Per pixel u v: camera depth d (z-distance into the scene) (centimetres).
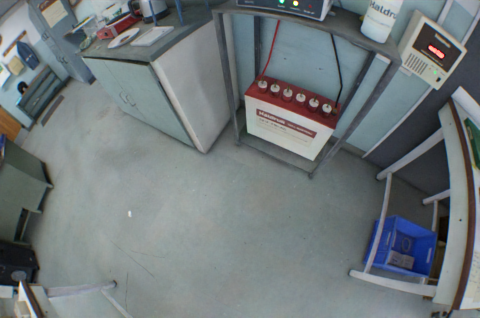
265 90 87.3
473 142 26.3
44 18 70.6
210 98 99.1
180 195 113.1
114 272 86.6
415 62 38.5
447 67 28.7
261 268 89.7
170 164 124.1
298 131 92.8
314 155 103.5
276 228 100.3
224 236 99.9
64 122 165.0
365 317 63.4
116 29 64.3
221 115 121.8
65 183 120.9
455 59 23.8
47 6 63.6
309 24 35.8
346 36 33.1
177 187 115.7
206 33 68.0
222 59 62.8
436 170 74.4
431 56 31.5
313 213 102.6
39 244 87.3
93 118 157.8
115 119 151.7
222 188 114.0
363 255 85.6
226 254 94.7
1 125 103.8
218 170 119.9
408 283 34.9
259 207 107.0
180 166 122.9
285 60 86.7
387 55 29.9
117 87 95.3
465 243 18.0
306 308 74.7
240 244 97.2
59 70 200.3
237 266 91.0
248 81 115.8
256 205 107.7
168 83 64.8
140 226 103.5
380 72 60.5
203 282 86.7
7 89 97.5
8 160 61.2
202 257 94.2
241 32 82.8
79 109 171.6
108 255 92.3
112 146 136.1
